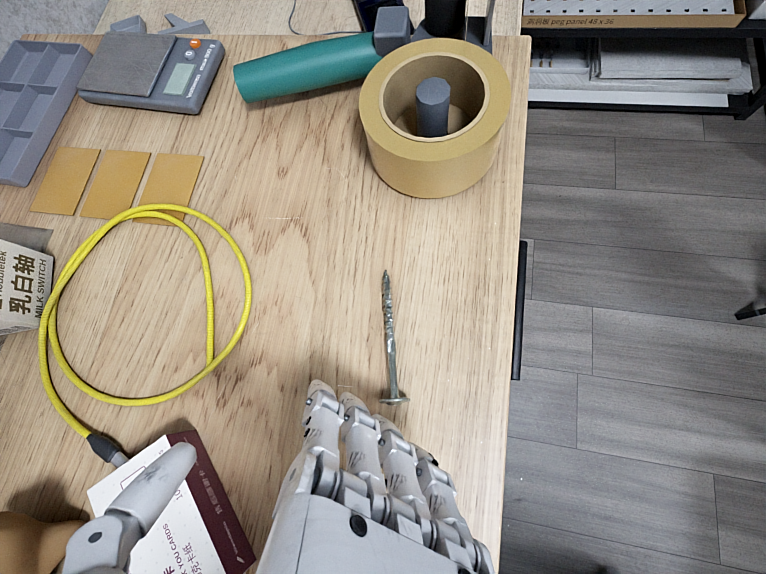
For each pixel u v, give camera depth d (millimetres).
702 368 932
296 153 313
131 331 284
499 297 255
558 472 907
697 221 1041
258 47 355
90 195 326
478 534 216
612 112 1175
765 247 997
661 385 933
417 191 272
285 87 298
